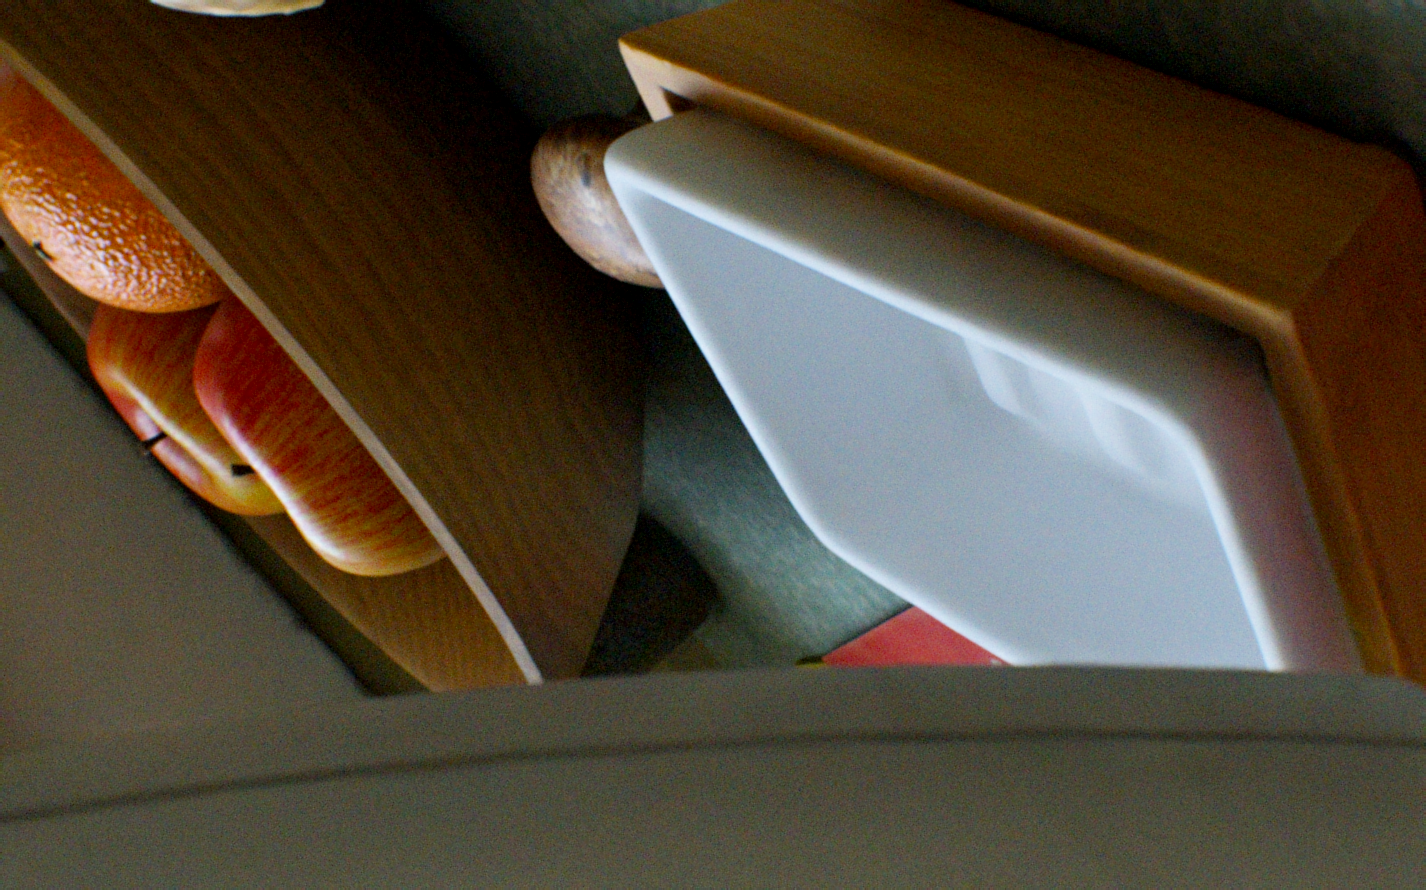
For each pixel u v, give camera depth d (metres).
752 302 0.371
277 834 0.088
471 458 0.489
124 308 0.590
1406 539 0.302
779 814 0.087
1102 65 0.324
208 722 0.098
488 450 0.493
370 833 0.088
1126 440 0.351
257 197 0.471
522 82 0.516
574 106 0.503
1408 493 0.301
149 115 0.471
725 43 0.349
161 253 0.534
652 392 0.602
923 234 0.313
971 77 0.327
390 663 0.771
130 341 0.586
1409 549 0.303
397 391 0.477
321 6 0.507
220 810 0.090
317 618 0.768
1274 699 0.094
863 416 0.389
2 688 0.728
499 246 0.502
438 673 0.636
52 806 0.092
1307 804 0.087
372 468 0.520
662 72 0.352
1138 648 0.355
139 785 0.092
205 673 0.741
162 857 0.088
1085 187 0.297
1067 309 0.292
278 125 0.481
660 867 0.086
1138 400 0.280
